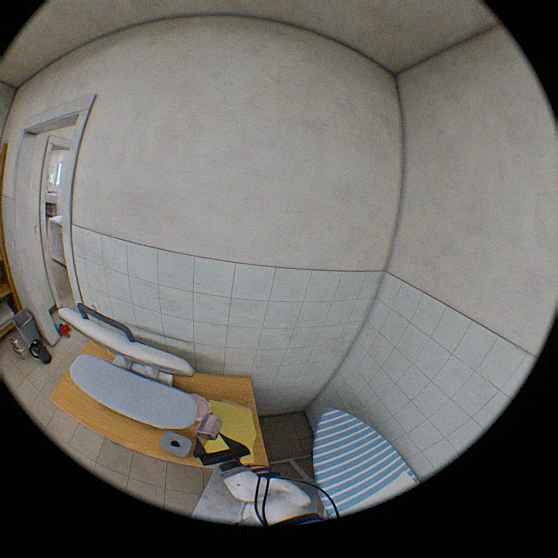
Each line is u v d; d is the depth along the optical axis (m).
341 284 0.763
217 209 0.647
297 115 0.646
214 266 0.664
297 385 0.849
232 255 0.676
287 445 0.539
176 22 0.465
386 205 0.761
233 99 0.601
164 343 0.672
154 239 0.622
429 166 0.574
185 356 0.697
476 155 0.295
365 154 0.711
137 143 0.562
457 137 0.380
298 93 0.634
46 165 0.834
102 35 0.336
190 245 0.647
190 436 0.272
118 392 0.284
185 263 0.645
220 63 0.565
